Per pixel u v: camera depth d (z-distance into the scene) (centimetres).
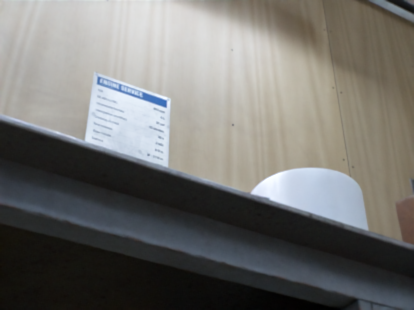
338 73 221.5
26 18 164.3
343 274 75.2
